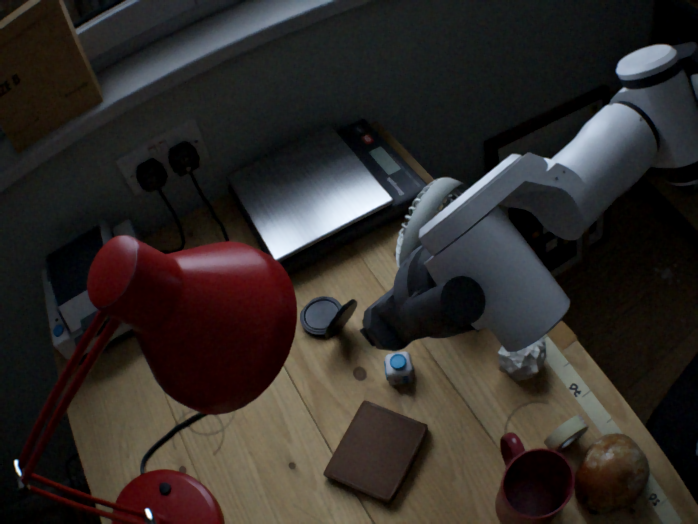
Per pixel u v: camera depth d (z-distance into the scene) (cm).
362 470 67.5
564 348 74.3
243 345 39.0
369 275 86.4
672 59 43.2
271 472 70.7
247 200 92.2
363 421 71.3
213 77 86.3
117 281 34.1
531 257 42.7
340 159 94.3
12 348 100.4
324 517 66.2
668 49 44.3
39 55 66.4
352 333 81.1
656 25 129.1
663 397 125.1
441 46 103.8
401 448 68.4
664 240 168.0
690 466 109.5
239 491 69.7
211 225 97.7
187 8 82.3
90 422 78.4
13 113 70.2
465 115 120.3
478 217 41.9
